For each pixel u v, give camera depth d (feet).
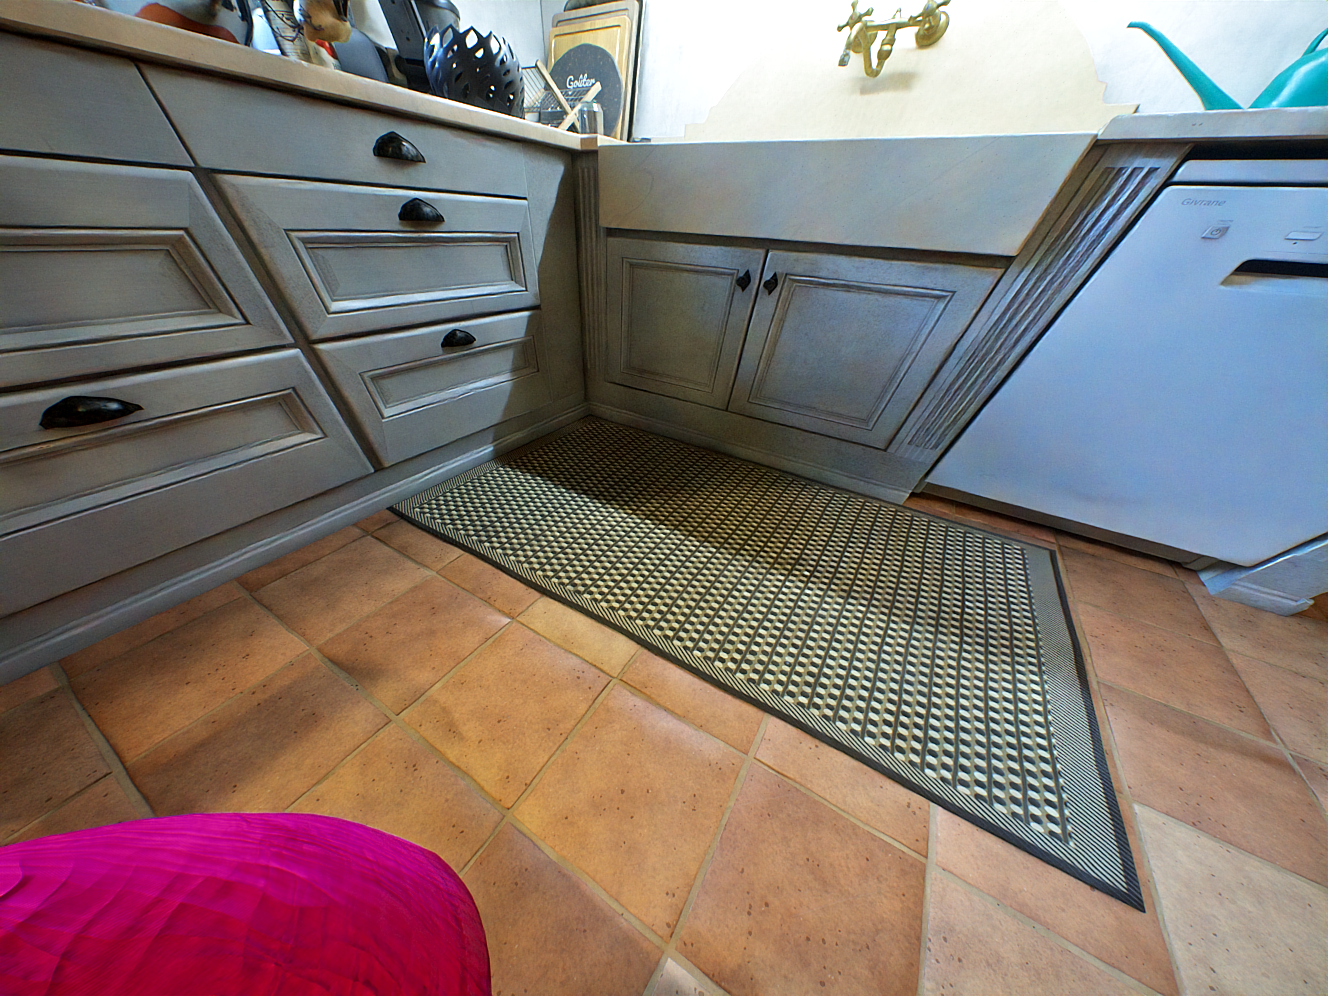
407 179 2.292
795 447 3.804
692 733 1.898
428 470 3.383
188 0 1.888
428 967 0.335
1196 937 1.415
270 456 2.360
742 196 2.684
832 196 2.454
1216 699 2.174
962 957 1.351
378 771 1.710
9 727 1.782
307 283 2.125
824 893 1.463
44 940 0.190
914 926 1.404
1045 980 1.318
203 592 2.425
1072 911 1.457
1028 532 3.338
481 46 2.340
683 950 1.333
